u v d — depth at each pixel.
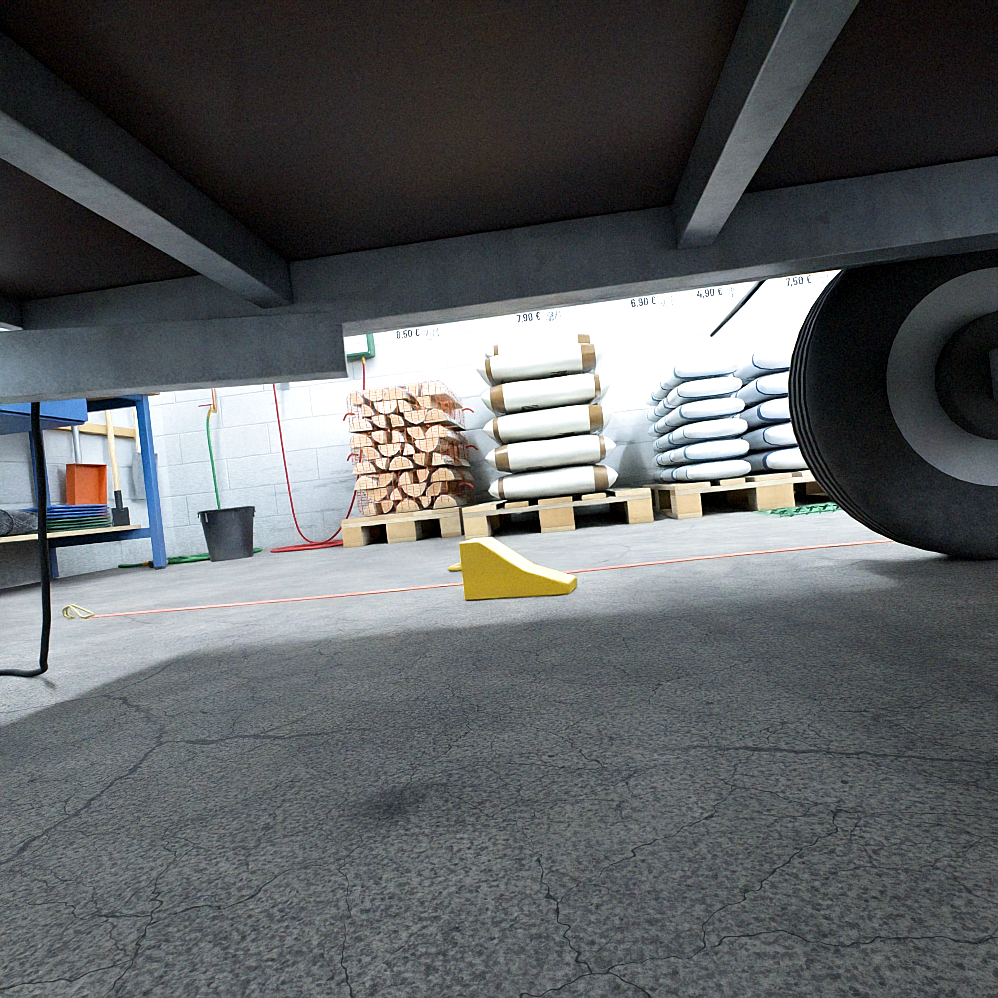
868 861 0.324
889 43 0.516
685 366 2.829
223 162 0.582
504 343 3.283
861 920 0.284
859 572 1.107
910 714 0.497
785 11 0.388
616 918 0.302
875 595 0.918
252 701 0.728
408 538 3.334
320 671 0.830
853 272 1.079
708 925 0.291
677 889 0.319
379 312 0.813
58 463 3.577
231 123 0.526
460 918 0.315
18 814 0.492
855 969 0.257
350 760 0.527
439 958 0.289
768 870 0.326
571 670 0.713
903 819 0.357
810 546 1.484
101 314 0.849
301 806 0.454
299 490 4.297
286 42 0.443
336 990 0.276
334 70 0.476
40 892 0.379
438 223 0.761
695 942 0.281
